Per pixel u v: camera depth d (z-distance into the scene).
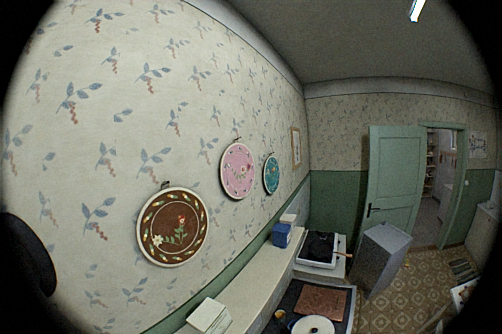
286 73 1.197
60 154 0.110
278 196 0.946
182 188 0.345
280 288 0.691
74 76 0.107
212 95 0.448
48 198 0.080
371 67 1.078
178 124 0.348
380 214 1.353
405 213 1.201
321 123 1.814
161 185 0.298
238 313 0.344
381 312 0.631
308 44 0.898
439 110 0.779
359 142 1.582
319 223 2.055
